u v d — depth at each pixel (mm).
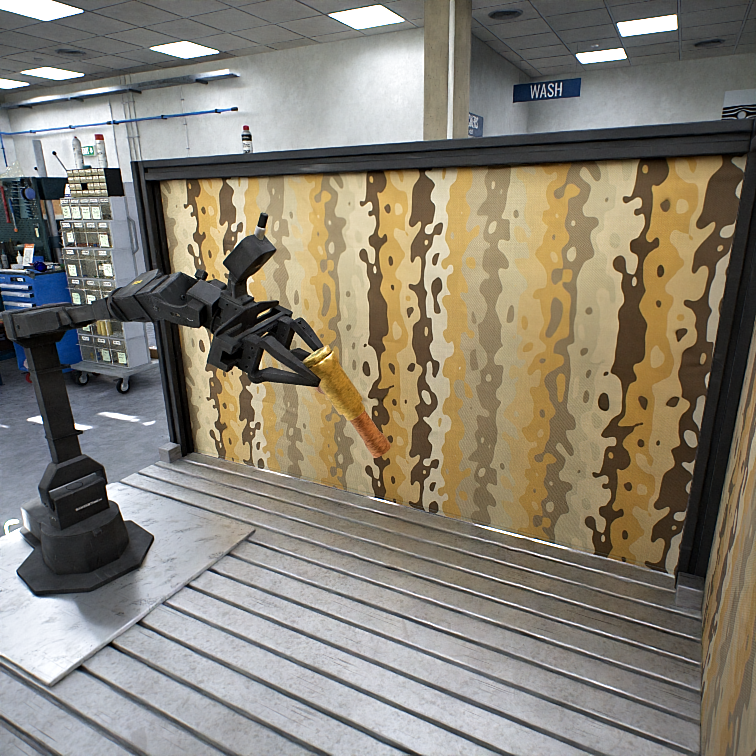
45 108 8758
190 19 5536
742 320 769
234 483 1290
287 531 1099
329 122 6696
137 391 4831
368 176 1013
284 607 894
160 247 1291
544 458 1004
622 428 924
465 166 914
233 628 852
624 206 833
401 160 935
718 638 646
